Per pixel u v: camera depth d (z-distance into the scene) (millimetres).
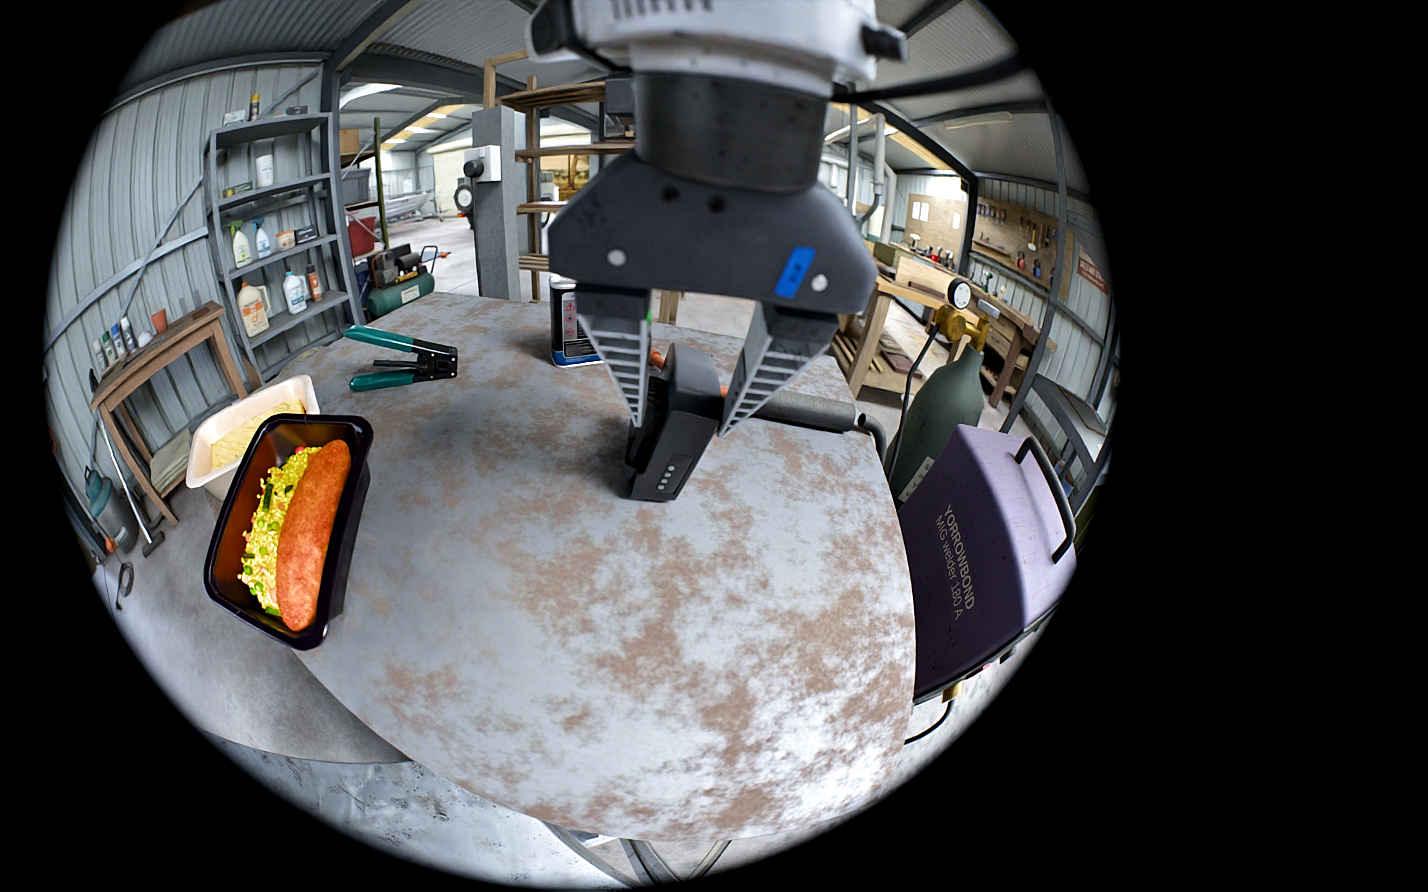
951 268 2636
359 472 189
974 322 968
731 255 103
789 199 82
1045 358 799
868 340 1392
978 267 1992
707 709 101
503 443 304
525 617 163
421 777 74
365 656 117
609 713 107
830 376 400
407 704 96
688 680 121
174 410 949
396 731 77
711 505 238
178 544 533
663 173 90
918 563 244
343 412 329
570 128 8634
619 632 154
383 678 107
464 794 69
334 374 400
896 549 160
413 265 2697
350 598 151
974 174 1633
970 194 1799
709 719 95
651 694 116
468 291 3423
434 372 388
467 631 150
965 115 910
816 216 82
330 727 292
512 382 394
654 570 193
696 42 51
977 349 306
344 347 473
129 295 525
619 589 181
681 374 209
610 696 117
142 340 619
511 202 682
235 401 1158
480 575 187
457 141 10083
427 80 2190
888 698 56
